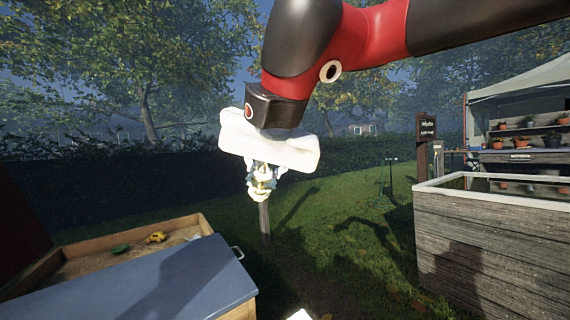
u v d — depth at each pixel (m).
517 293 1.063
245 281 0.716
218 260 0.867
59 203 3.207
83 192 3.351
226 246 0.986
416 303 1.269
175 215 3.425
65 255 1.249
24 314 0.699
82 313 0.663
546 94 6.325
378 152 8.035
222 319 0.607
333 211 2.988
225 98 15.107
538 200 0.982
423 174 1.951
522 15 0.193
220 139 0.352
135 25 7.372
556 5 0.181
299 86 0.258
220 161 4.542
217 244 1.016
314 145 0.336
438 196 1.274
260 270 1.707
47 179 3.156
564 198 1.049
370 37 0.283
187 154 4.160
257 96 0.256
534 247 0.998
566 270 0.941
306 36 0.216
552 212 0.946
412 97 25.631
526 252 1.019
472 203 1.149
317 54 0.231
